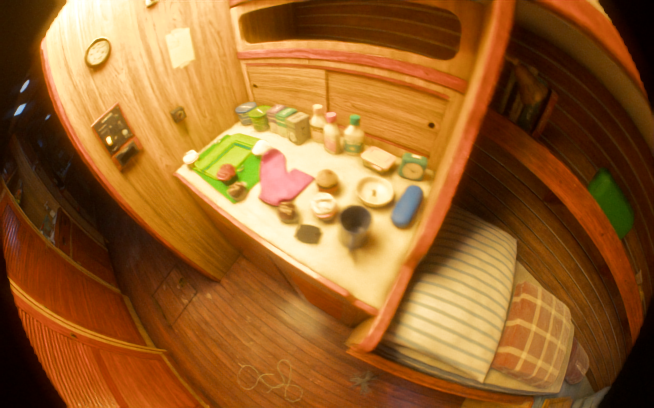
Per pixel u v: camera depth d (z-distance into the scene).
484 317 0.363
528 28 0.214
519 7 0.122
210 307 1.156
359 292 0.446
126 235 1.483
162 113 0.566
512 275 0.431
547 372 0.205
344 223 0.530
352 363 0.967
